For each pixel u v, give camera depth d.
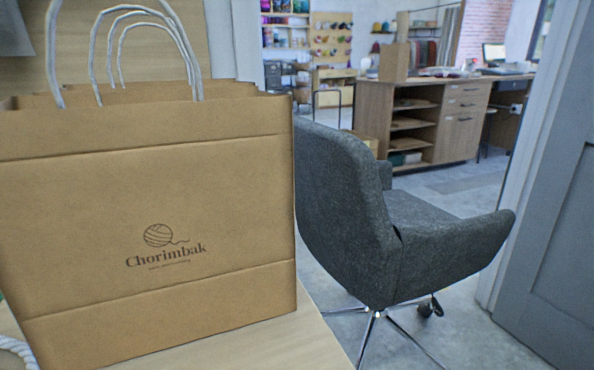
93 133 0.217
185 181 0.252
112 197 0.237
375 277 0.758
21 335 0.327
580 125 0.964
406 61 2.551
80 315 0.264
